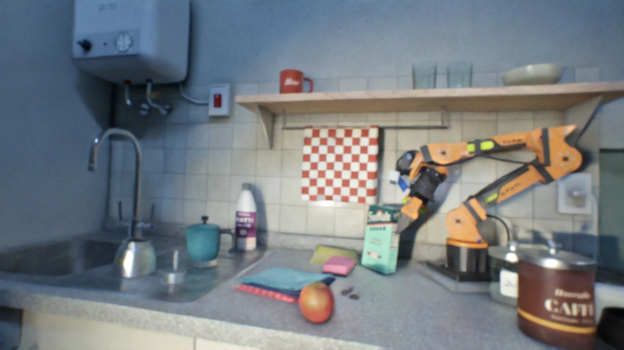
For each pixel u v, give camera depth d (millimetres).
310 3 1147
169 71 1120
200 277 759
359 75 1091
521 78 830
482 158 980
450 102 895
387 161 1050
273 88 1161
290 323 524
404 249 1006
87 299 595
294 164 1128
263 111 1058
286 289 651
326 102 948
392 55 1067
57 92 1113
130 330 588
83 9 1074
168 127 1263
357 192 989
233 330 515
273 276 735
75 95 1177
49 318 635
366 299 643
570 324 472
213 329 524
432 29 1039
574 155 686
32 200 1044
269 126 1118
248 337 508
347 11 1112
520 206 949
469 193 985
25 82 1017
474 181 983
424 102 906
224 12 1231
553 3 958
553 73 802
